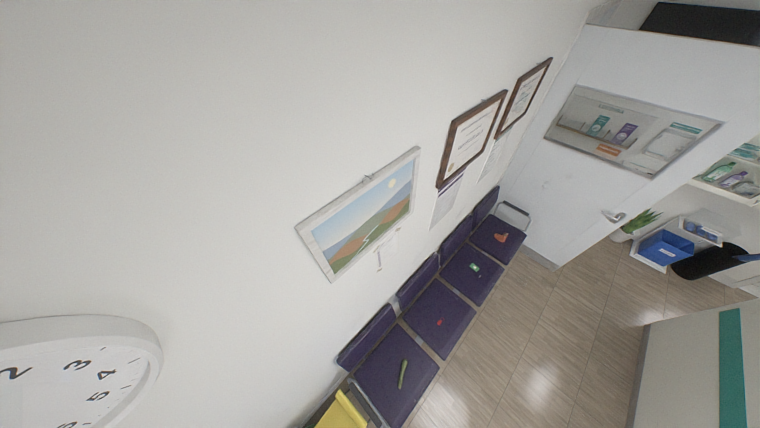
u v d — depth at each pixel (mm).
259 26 238
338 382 1760
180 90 220
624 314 2150
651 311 2167
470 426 1649
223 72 237
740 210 1981
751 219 1966
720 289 2305
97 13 166
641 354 1914
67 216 211
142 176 235
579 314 2150
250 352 579
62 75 169
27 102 165
